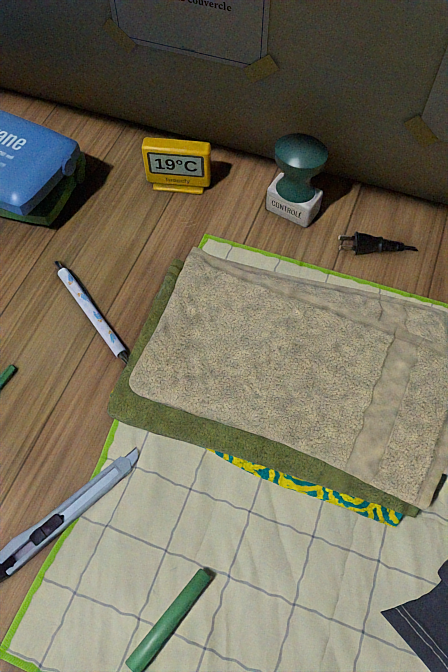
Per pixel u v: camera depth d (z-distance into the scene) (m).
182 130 0.615
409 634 0.380
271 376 0.426
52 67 0.607
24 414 0.463
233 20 0.486
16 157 0.512
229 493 0.429
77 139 0.619
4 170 0.504
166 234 0.554
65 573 0.402
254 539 0.413
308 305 0.457
